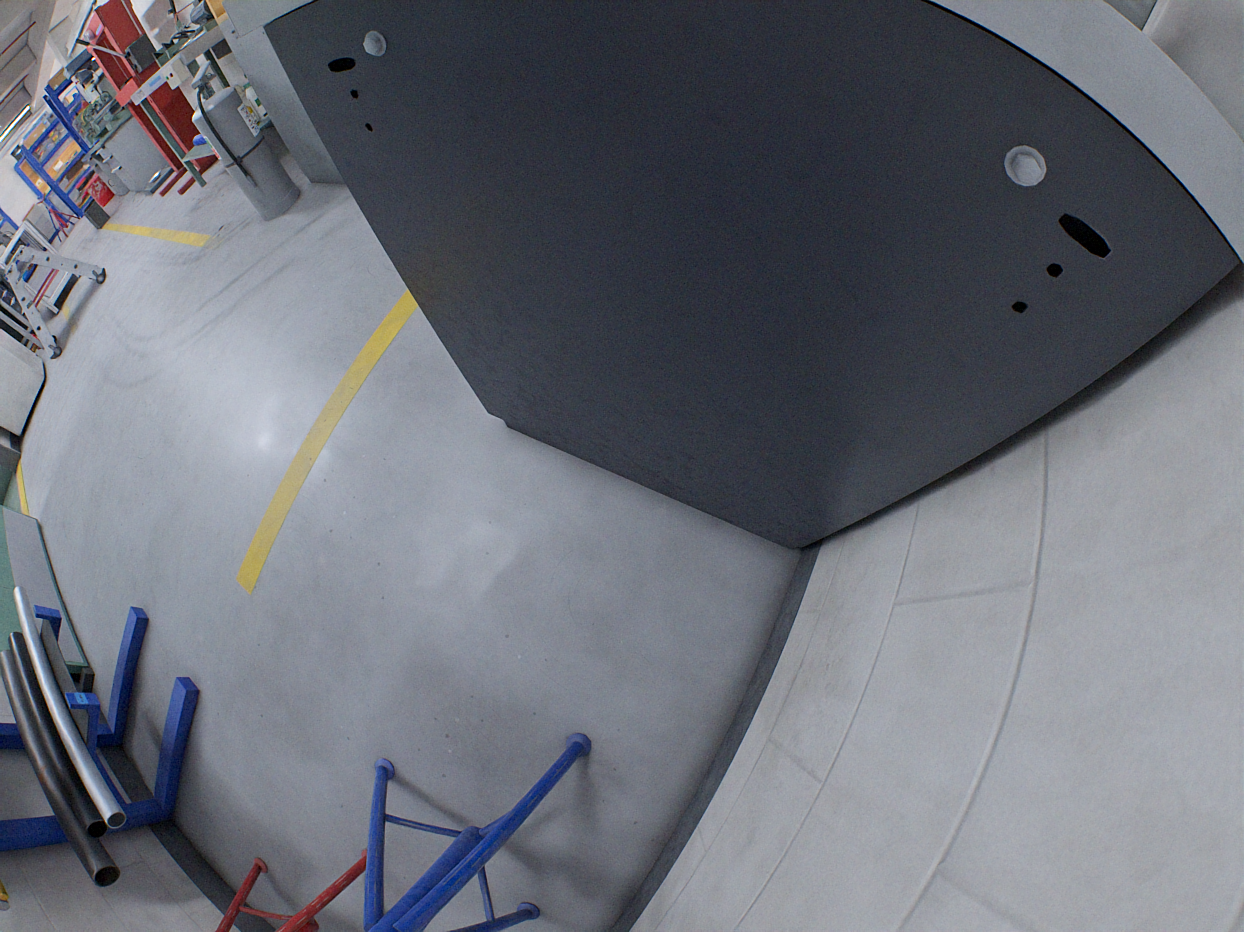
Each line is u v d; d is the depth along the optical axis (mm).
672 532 836
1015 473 270
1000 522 272
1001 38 75
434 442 912
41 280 2106
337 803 657
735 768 579
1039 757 137
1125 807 65
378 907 303
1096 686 122
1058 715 139
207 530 861
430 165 287
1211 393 83
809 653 555
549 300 415
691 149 206
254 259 1199
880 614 415
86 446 995
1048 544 207
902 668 327
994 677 209
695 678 747
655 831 651
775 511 660
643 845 642
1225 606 57
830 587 594
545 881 616
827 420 388
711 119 183
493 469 887
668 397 493
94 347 1208
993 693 202
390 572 823
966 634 261
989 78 90
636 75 172
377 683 750
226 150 883
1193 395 97
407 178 310
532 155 251
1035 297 166
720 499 724
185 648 756
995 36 74
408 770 692
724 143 194
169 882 377
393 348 1000
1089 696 124
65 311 1472
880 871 195
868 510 508
